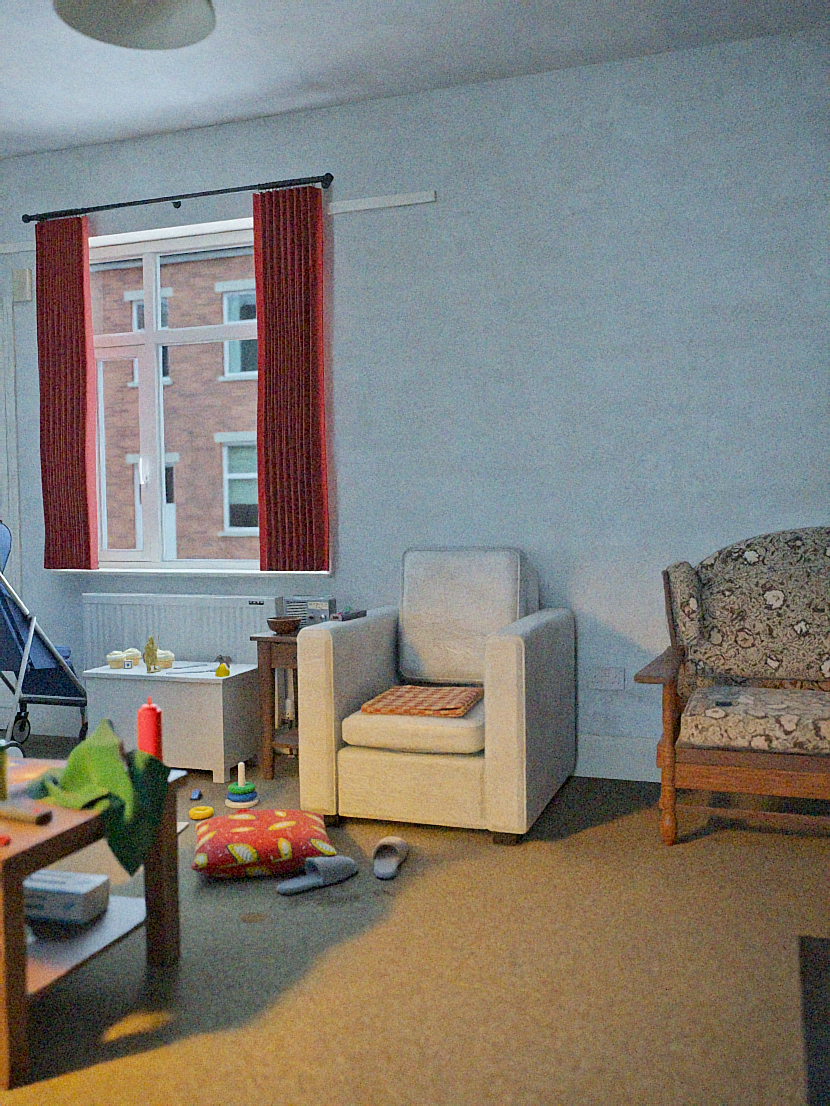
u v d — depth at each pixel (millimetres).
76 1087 1871
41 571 4812
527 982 2258
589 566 3929
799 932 2500
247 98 4111
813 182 3597
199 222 4439
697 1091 1831
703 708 3143
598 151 3845
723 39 3647
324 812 3340
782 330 3654
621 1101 1803
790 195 3624
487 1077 1885
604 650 3924
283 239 4196
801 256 3621
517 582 3696
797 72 3598
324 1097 1828
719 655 3549
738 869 2935
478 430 4054
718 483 3753
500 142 3971
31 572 4832
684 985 2234
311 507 4225
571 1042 2004
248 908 2699
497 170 3980
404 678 3809
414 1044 2004
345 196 4201
